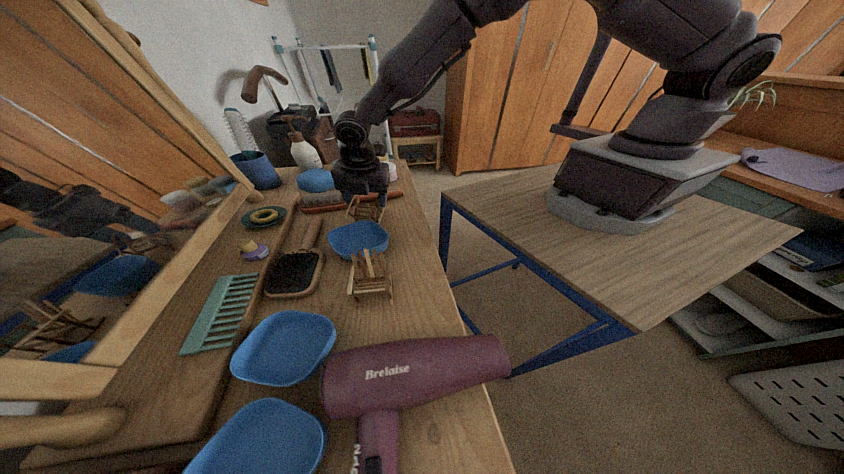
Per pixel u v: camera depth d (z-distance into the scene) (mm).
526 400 910
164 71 504
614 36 275
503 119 1976
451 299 371
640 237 483
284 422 251
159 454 237
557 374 978
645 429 836
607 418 862
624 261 433
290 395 274
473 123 1969
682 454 785
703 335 1011
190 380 271
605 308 366
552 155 2357
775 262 775
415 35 253
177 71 538
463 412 259
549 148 2287
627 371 981
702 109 341
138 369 281
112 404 254
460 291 1307
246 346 286
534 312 1199
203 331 310
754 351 1032
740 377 906
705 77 316
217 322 321
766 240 469
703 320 1022
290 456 231
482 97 1808
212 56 670
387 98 310
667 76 354
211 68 656
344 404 213
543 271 449
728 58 296
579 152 474
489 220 538
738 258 433
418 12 1757
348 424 253
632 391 926
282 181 698
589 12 1477
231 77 742
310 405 266
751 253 442
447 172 2470
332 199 563
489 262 1471
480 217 548
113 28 312
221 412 263
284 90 1166
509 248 506
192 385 267
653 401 899
